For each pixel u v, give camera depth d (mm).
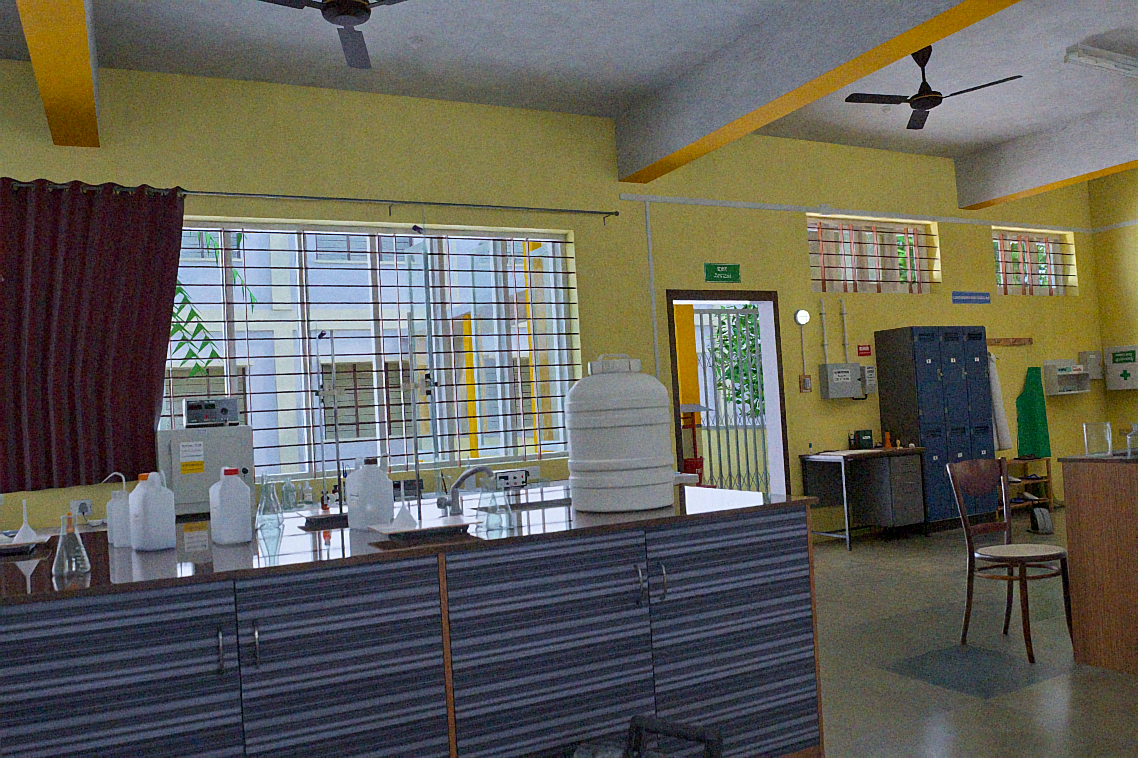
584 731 2519
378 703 2263
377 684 2265
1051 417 8991
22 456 4899
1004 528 4239
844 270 7824
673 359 6938
